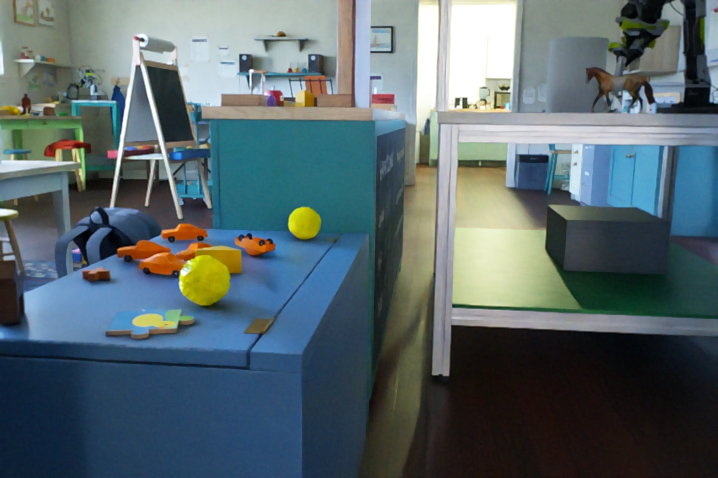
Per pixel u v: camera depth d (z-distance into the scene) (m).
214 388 0.765
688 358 2.199
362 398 1.494
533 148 7.615
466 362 2.139
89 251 2.125
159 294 0.987
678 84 5.075
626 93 5.427
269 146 1.570
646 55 5.529
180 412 0.775
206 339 0.791
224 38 7.783
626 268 2.348
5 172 2.457
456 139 1.850
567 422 1.723
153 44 4.965
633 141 1.797
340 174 1.563
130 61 7.952
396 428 1.678
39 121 6.104
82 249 2.304
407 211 5.588
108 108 8.081
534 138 1.825
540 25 7.379
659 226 2.310
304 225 1.409
